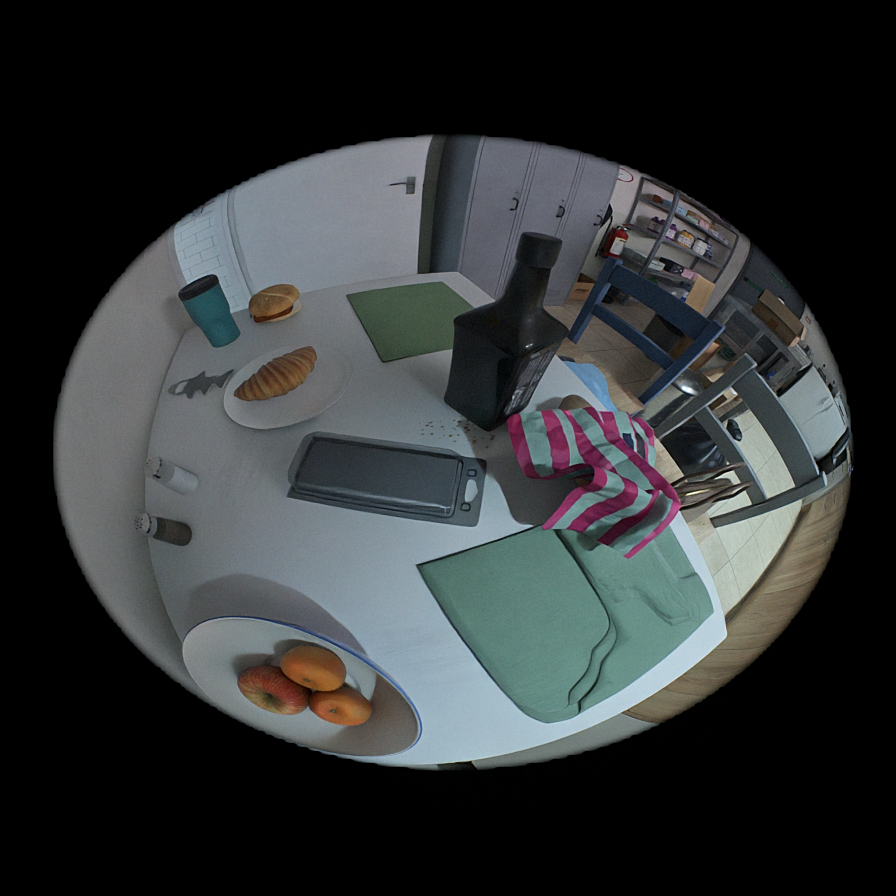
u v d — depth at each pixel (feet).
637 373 5.145
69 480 0.383
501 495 1.093
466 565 0.932
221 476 1.021
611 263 1.956
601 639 0.792
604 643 0.778
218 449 1.082
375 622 0.813
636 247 5.735
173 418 1.140
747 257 3.785
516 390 0.993
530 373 0.936
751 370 1.305
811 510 3.156
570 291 5.756
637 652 0.732
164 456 1.028
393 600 0.861
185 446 1.069
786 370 2.057
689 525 1.977
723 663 1.362
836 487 2.426
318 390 1.260
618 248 5.304
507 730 0.561
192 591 0.748
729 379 1.508
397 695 0.554
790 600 1.399
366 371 1.367
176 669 0.382
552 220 3.572
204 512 0.931
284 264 3.674
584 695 0.642
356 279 4.629
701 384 3.425
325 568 0.894
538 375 1.021
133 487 0.880
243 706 0.374
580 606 0.866
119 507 0.725
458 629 0.802
